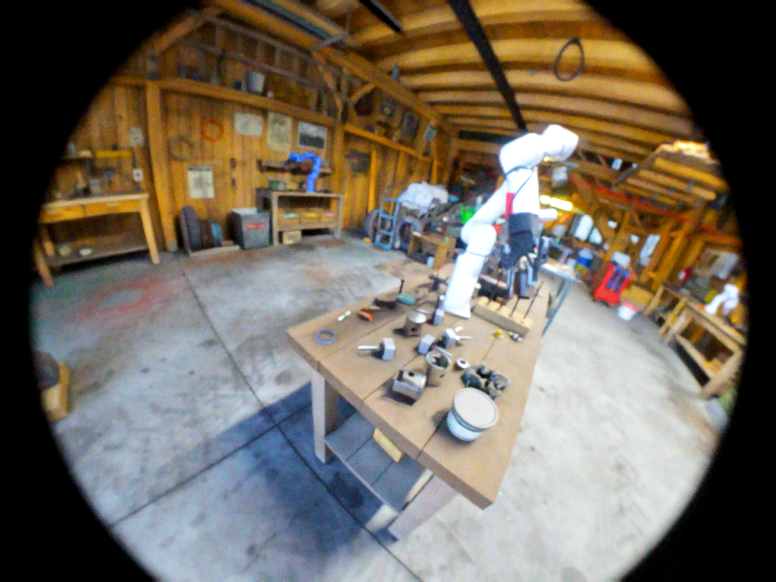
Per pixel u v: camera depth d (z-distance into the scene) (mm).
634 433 1332
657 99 1990
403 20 2346
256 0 1557
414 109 5038
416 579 635
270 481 857
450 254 4180
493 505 905
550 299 2235
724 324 1795
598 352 2348
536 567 671
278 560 618
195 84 1999
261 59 2439
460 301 818
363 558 679
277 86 2799
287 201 3912
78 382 909
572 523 823
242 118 2701
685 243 3937
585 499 925
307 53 2815
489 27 2210
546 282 4638
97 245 2014
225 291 2101
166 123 2060
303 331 603
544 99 3461
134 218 2250
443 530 800
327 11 2138
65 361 974
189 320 1628
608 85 2309
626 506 873
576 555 697
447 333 650
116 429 808
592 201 5247
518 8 1603
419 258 3947
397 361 569
